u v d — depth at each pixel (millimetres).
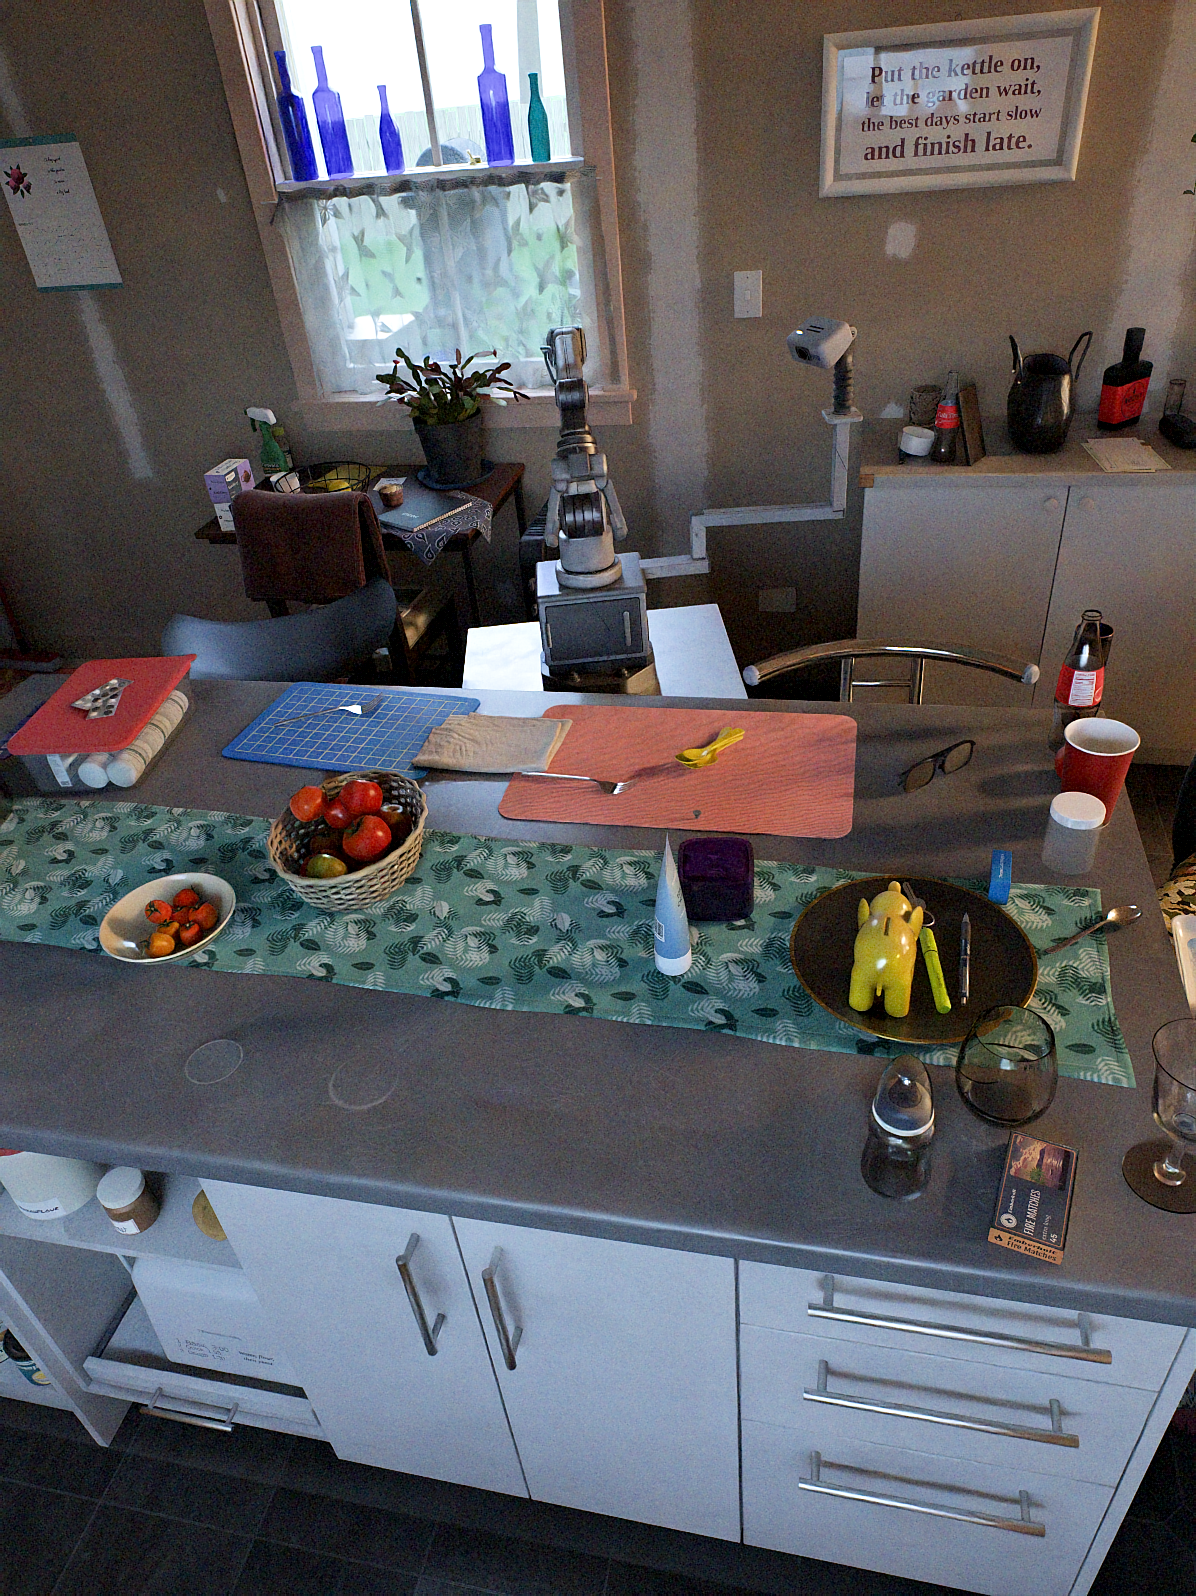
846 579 3307
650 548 3385
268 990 1278
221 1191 1176
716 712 1691
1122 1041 1107
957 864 1353
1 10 2874
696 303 2934
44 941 1385
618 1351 1197
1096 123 2517
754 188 2744
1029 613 2775
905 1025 1142
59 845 1556
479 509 2994
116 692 1726
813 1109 1073
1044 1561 1277
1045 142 2552
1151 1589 1482
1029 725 1591
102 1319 1693
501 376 3236
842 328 1718
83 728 1647
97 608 3997
